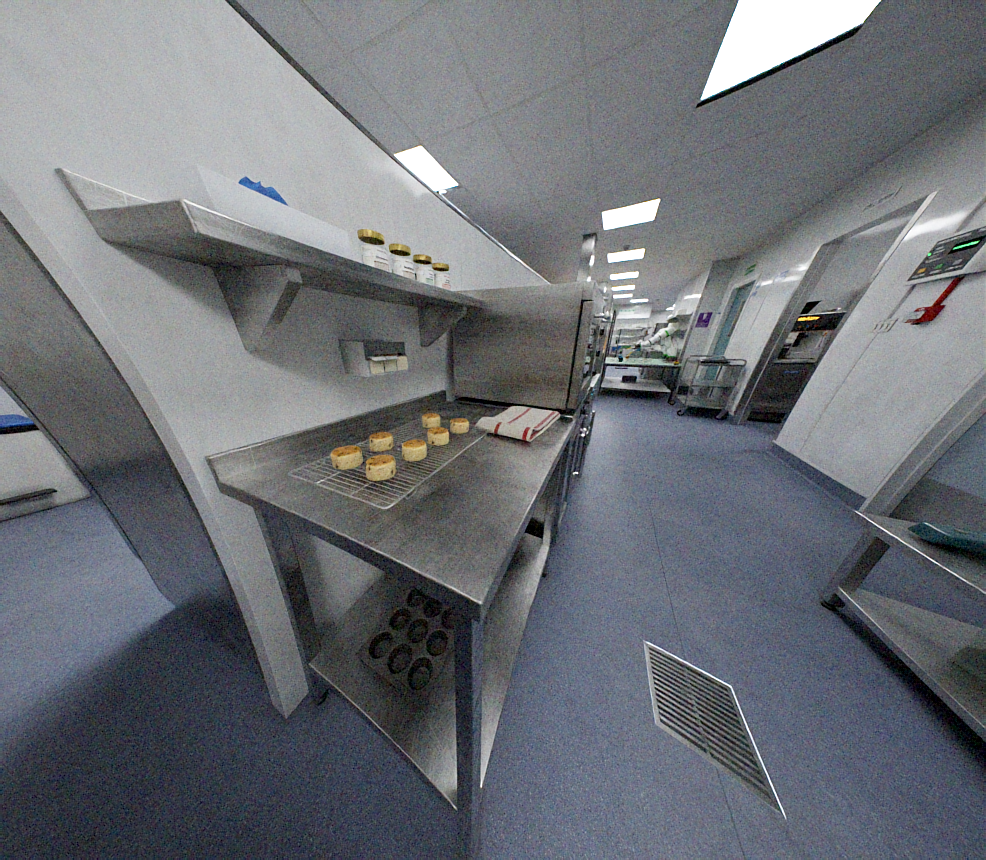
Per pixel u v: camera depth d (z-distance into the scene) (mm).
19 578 1494
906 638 1135
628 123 1980
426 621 933
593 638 1128
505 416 1039
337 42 1567
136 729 954
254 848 756
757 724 961
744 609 1297
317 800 797
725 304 5221
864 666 1159
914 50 1860
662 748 885
